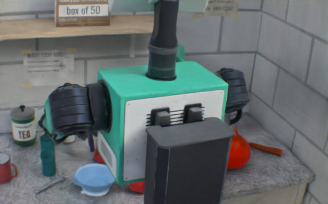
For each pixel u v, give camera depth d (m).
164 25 0.878
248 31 1.954
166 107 0.884
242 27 1.935
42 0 1.595
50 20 1.584
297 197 1.659
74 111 0.868
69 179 1.480
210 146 0.830
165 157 0.799
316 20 1.561
